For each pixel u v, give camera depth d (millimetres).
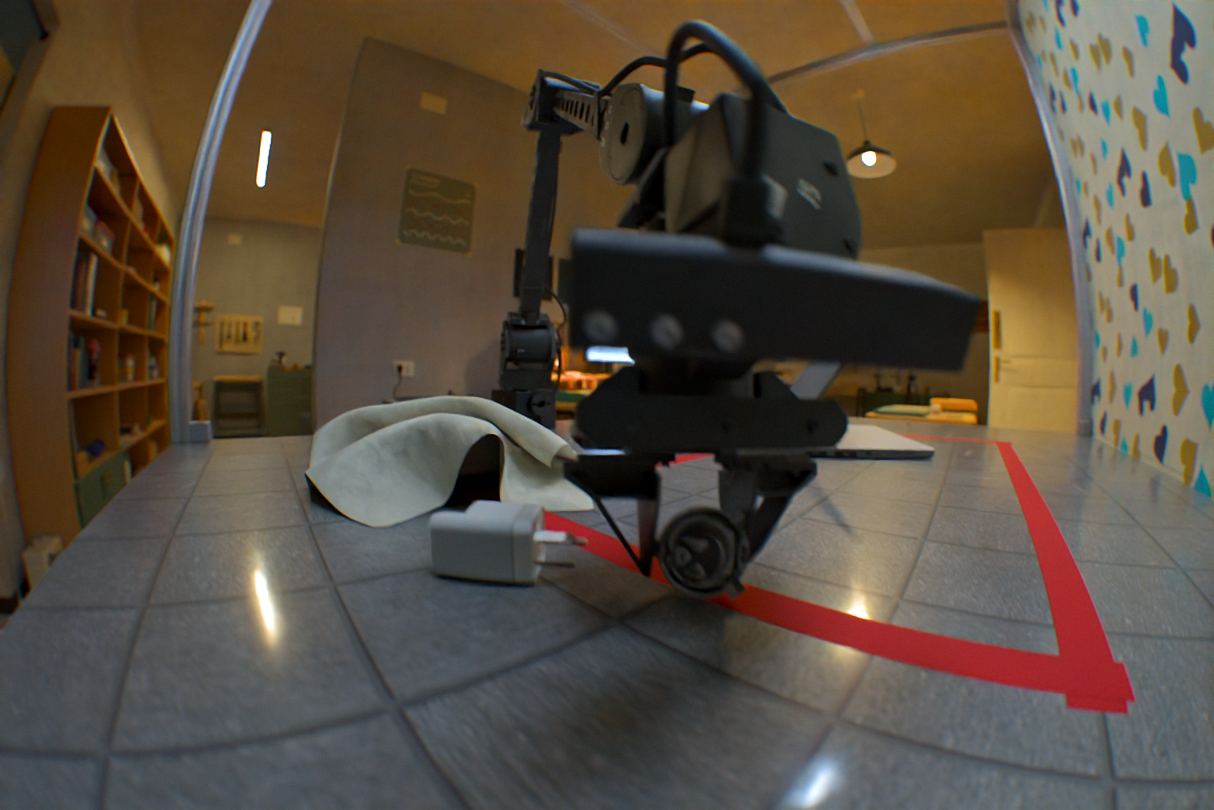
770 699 111
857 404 5360
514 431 370
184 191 3123
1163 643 54
